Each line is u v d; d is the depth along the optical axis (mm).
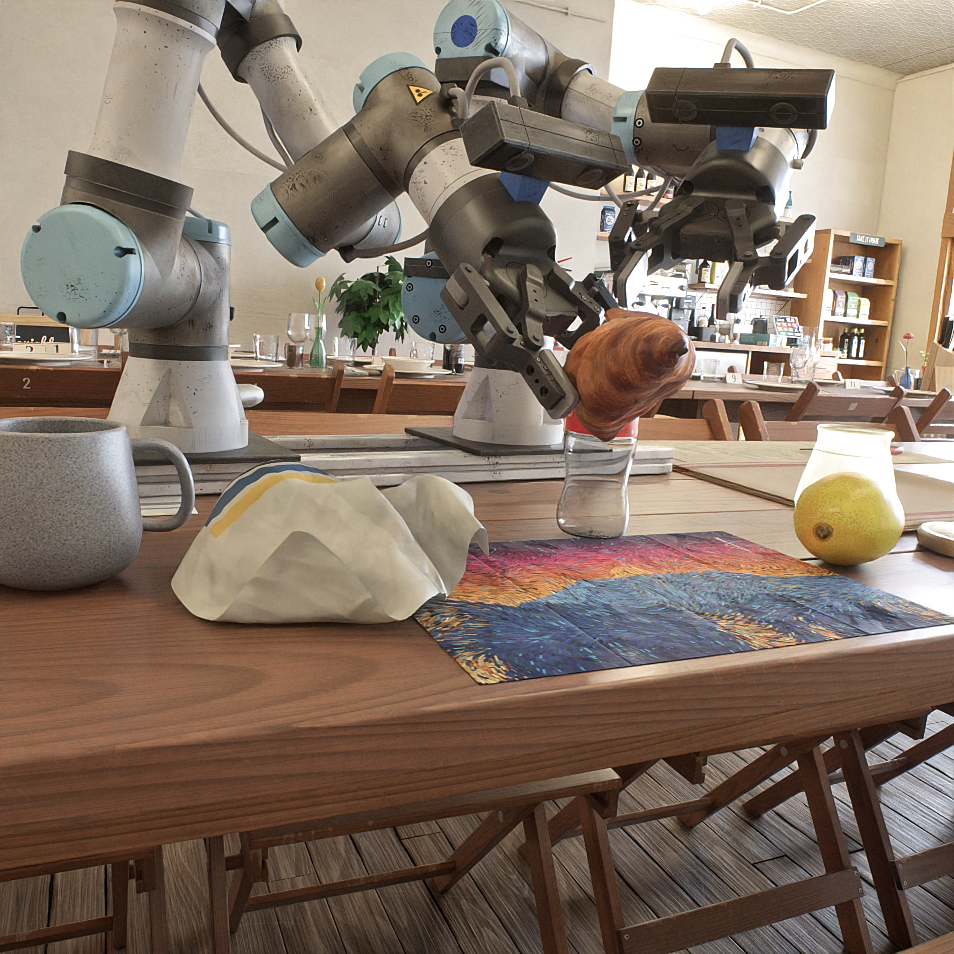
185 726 331
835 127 6860
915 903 1408
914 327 6930
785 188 599
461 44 770
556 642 447
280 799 468
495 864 1459
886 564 656
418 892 1372
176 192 624
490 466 898
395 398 2107
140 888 753
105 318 608
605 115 832
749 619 503
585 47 4512
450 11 771
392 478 835
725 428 1565
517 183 524
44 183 3628
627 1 5825
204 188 3894
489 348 485
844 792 1764
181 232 656
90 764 309
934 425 3143
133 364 747
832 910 1382
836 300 6832
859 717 652
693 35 6165
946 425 3171
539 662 418
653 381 438
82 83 3612
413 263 817
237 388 806
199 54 615
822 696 460
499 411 924
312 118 685
